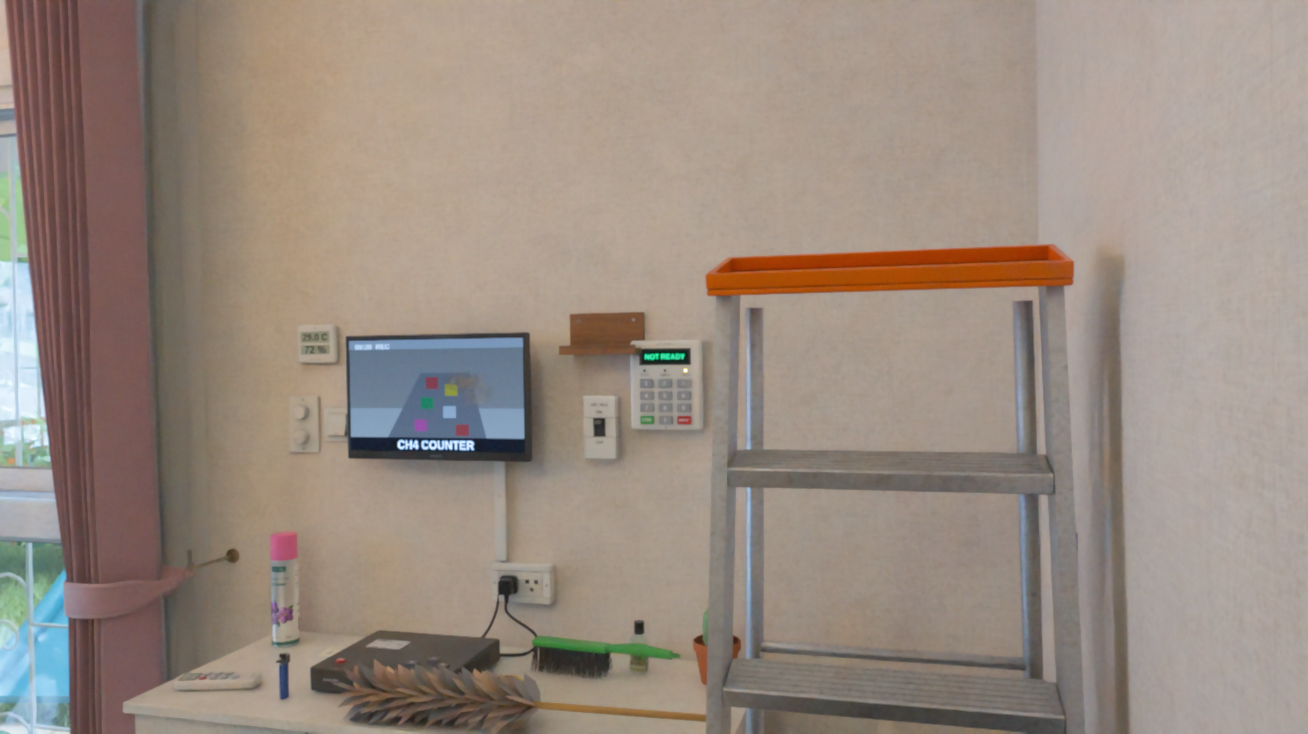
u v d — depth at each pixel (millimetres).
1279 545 568
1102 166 1069
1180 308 769
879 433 1679
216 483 2053
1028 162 1605
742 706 1064
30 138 1900
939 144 1643
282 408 2005
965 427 1640
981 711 993
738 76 1734
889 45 1662
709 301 1756
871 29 1670
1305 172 524
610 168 1803
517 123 1852
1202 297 711
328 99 1962
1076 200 1237
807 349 1710
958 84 1633
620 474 1808
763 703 1056
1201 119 708
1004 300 1619
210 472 2056
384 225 1933
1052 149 1436
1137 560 926
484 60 1868
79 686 1896
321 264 1974
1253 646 613
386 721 1495
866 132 1675
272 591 1881
